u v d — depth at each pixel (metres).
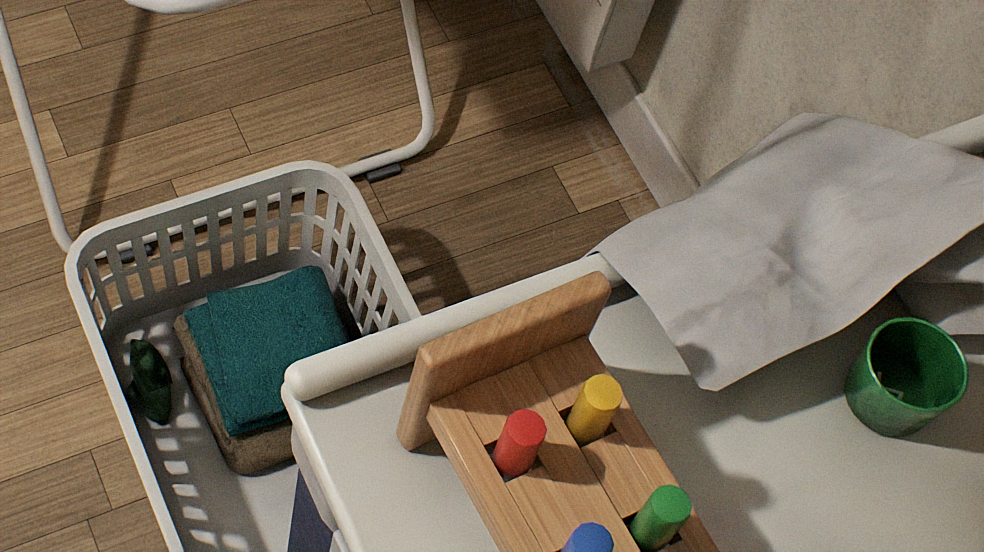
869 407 0.809
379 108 1.835
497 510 0.715
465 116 1.842
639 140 1.796
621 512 0.720
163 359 1.621
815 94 1.457
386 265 1.514
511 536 0.709
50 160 1.750
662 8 1.675
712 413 0.820
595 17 1.626
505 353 0.732
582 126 1.852
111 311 1.610
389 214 1.761
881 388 0.790
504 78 1.877
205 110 1.807
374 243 1.525
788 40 1.471
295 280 1.595
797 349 0.846
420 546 0.766
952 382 0.810
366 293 1.584
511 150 1.824
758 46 1.522
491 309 0.814
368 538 0.765
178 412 1.605
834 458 0.814
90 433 1.588
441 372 0.711
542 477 0.725
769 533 0.789
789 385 0.834
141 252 1.556
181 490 1.562
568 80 1.886
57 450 1.575
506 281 1.732
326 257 1.661
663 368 0.831
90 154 1.760
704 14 1.598
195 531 1.541
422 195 1.779
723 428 0.816
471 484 0.725
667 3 1.662
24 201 1.719
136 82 1.817
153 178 1.752
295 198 1.759
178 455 1.580
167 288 1.632
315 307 1.578
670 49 1.687
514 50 1.901
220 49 1.855
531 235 1.766
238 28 1.874
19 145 1.756
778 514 0.795
